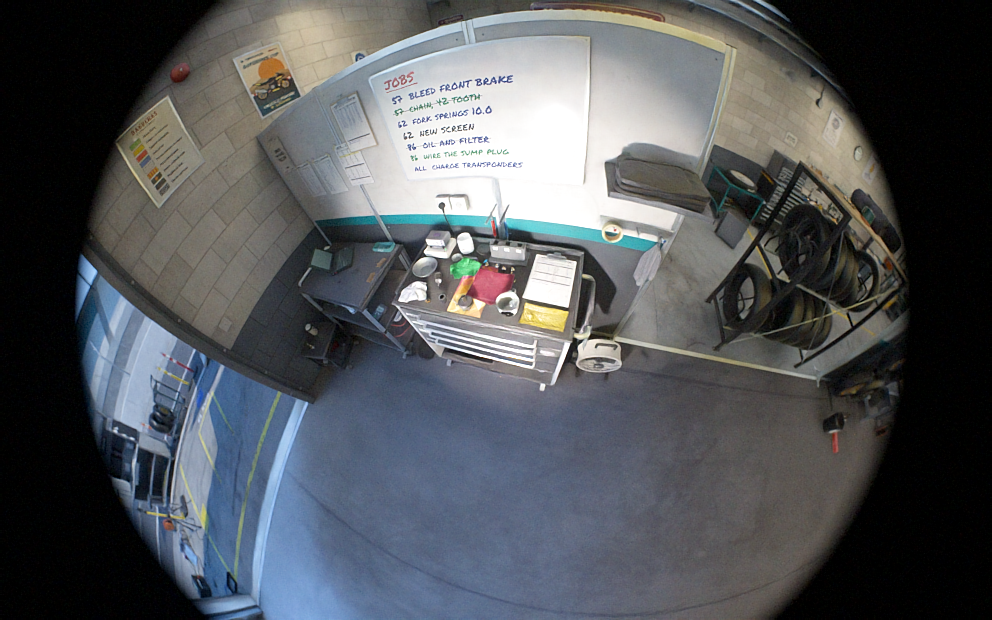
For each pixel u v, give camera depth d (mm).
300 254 1642
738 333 1286
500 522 1235
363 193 1267
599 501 1212
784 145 1211
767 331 1267
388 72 589
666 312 1879
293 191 1364
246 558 776
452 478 1444
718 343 1612
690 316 1811
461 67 560
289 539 1074
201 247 770
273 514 1200
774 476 802
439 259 1283
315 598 731
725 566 557
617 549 977
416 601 870
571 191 933
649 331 1816
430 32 445
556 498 1280
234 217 968
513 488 1362
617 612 648
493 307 1065
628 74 438
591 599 776
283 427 1737
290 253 1540
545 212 1078
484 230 1307
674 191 535
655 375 1611
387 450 1591
